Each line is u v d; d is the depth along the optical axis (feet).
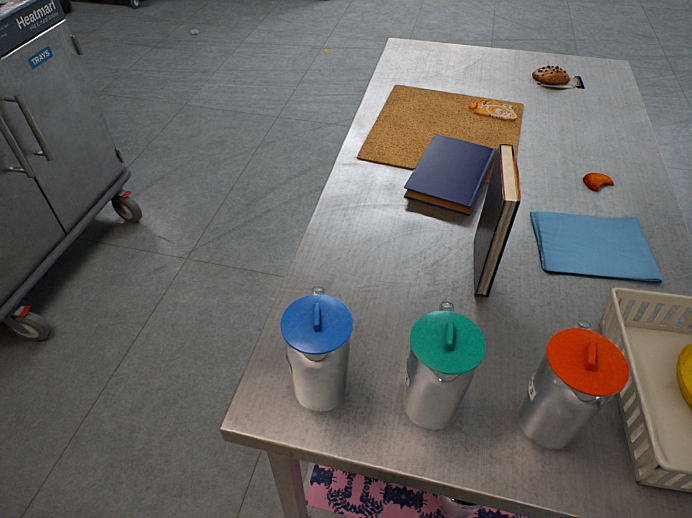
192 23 12.780
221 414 5.310
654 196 3.464
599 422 2.313
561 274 2.958
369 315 2.751
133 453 5.020
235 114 9.623
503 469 2.164
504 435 2.271
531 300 2.821
